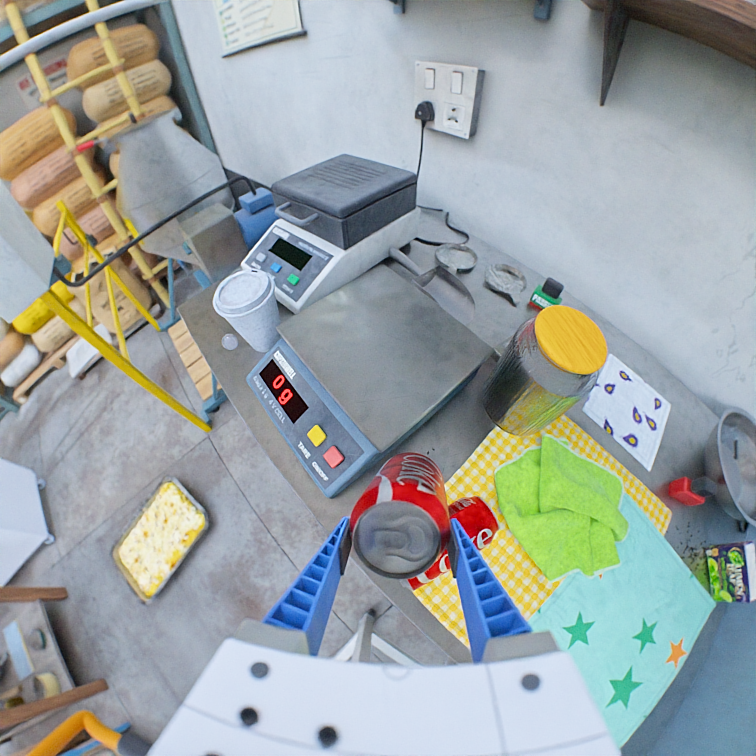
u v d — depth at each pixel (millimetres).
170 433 1246
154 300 1693
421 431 381
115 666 638
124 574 828
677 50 135
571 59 249
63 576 821
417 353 347
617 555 248
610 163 320
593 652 202
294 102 751
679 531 259
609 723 141
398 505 148
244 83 840
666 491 294
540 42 259
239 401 416
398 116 557
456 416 389
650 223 325
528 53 285
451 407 397
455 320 372
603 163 329
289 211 485
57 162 873
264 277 382
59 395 1389
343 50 499
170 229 814
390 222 492
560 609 241
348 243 449
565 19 207
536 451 350
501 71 338
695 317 333
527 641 66
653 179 280
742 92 105
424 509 145
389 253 538
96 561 890
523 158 431
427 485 167
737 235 214
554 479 304
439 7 304
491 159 481
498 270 544
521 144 415
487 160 489
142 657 687
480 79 365
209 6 595
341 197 410
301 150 913
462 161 533
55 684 414
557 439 346
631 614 216
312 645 86
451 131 468
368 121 627
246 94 885
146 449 1201
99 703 514
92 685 521
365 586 900
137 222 760
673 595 213
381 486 162
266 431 390
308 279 462
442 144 536
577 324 259
